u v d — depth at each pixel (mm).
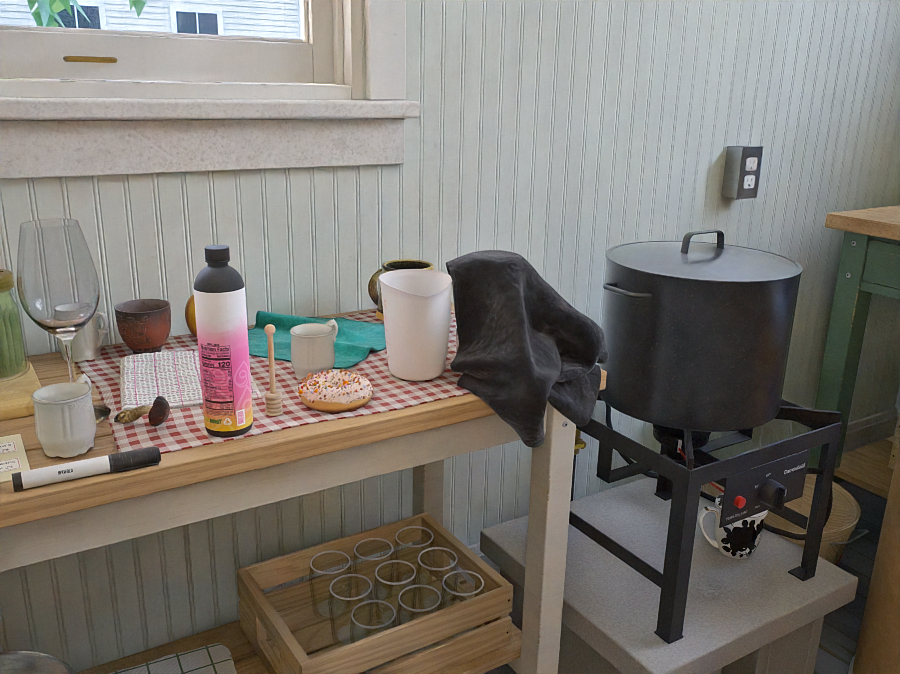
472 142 1478
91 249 1186
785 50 1850
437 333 1067
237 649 1308
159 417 919
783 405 1523
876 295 2327
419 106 1353
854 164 2104
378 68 1325
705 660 1317
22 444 881
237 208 1283
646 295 1292
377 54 1318
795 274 1300
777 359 1329
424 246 1484
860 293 1904
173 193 1225
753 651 1494
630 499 1788
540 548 1225
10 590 1257
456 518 1706
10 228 1123
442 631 1245
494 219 1550
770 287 1266
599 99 1606
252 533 1457
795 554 1594
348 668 1162
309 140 1299
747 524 1537
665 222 1796
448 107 1433
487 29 1432
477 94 1457
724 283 1248
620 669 1333
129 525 875
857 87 2024
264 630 1289
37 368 1109
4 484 799
